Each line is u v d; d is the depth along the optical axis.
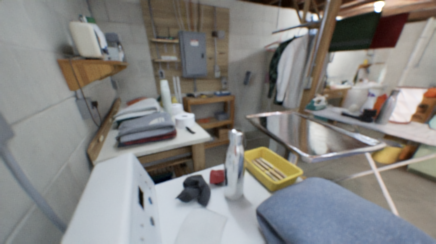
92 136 0.908
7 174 0.366
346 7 2.882
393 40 1.705
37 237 0.411
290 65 1.577
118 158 0.478
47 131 0.533
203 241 0.404
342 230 0.343
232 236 0.416
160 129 0.939
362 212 0.370
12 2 0.507
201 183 0.528
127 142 0.878
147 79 2.130
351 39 1.732
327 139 0.914
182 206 0.503
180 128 1.154
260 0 2.527
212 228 0.431
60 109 0.640
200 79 2.431
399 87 1.162
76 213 0.318
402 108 1.177
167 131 0.943
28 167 0.427
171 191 0.563
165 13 1.939
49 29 0.704
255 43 2.637
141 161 0.950
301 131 1.025
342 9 2.937
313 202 0.384
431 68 3.857
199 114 2.677
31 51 0.546
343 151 0.759
